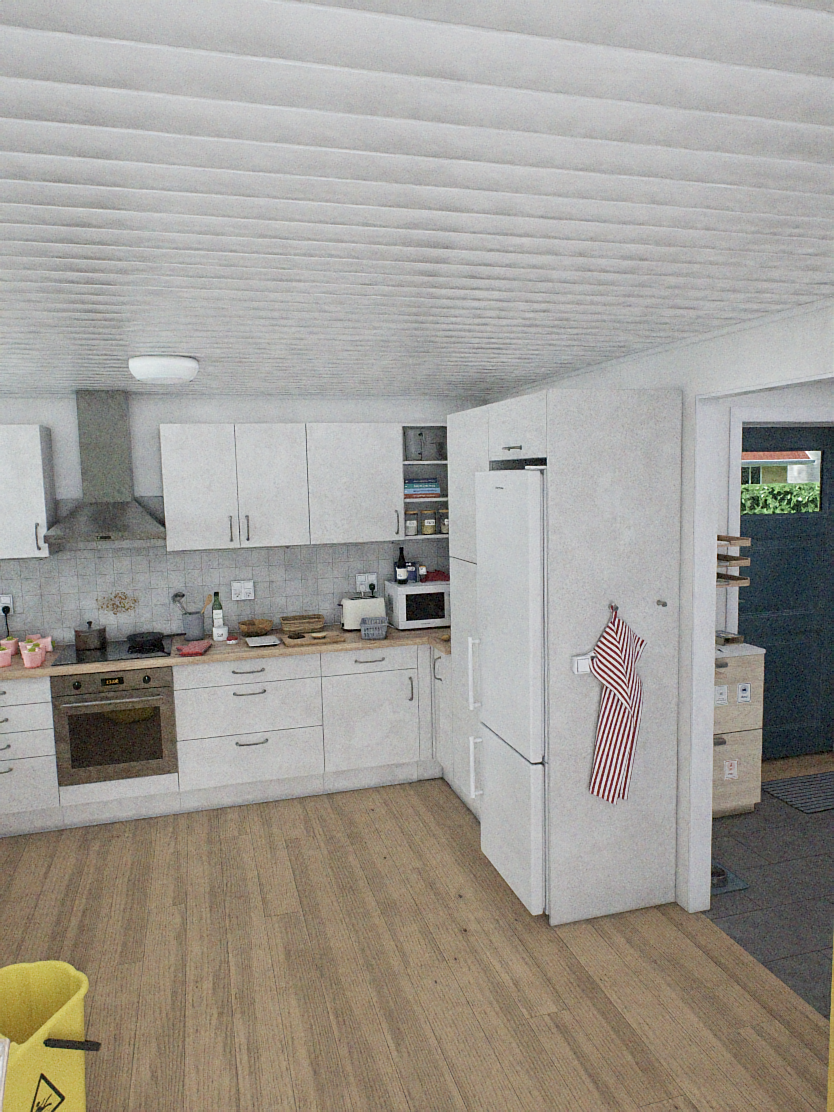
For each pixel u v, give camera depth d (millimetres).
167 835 4054
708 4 848
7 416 4355
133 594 4625
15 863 3793
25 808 4037
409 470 5003
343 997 2762
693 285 2146
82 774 4077
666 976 2834
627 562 3094
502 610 3299
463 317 2510
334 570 4946
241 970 2926
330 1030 2597
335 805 4376
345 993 2783
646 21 878
